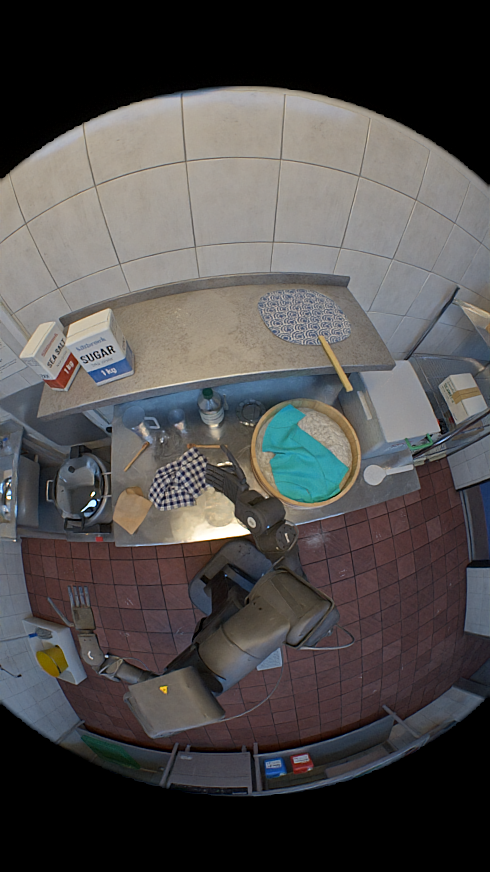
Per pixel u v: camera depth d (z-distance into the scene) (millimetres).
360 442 915
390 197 294
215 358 498
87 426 1188
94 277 463
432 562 1508
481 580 1174
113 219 327
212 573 1362
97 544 1588
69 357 447
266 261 541
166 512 873
